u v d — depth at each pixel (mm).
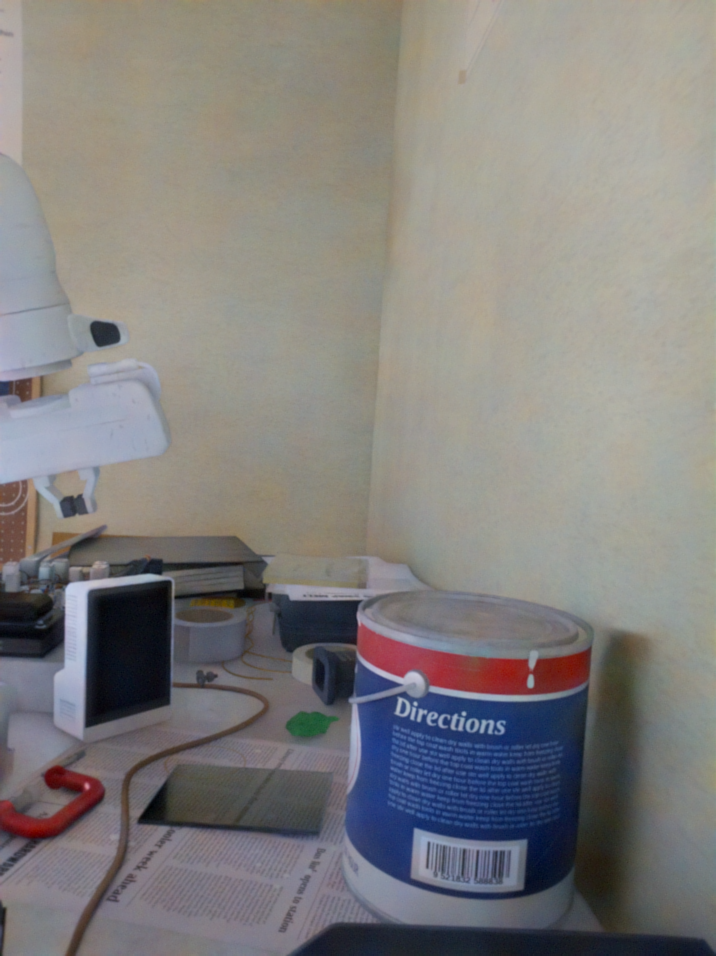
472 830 468
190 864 543
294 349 2134
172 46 2047
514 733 466
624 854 530
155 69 2047
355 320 2146
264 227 2103
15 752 705
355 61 2098
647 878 498
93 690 731
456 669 464
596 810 578
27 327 639
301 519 2170
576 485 650
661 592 499
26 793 603
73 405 683
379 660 497
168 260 2083
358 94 2105
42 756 700
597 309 630
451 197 1264
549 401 729
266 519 2159
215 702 853
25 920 476
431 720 471
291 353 2134
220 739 759
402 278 1778
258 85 2076
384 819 492
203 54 2056
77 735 730
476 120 1117
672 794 473
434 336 1334
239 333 2116
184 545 1454
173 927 475
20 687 798
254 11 2062
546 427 733
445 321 1247
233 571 1322
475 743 465
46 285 651
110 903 495
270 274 2113
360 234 2131
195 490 2133
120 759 702
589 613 609
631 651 535
